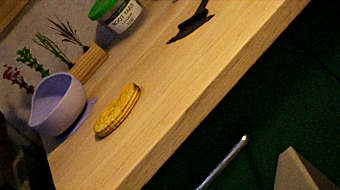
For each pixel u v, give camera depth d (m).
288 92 1.435
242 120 1.431
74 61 1.917
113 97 1.693
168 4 1.819
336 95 1.451
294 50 1.422
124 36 1.906
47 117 1.709
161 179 1.427
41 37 1.953
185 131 1.398
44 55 1.963
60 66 1.974
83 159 1.591
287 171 0.089
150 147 1.396
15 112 1.978
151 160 1.398
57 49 1.965
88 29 1.968
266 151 1.450
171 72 1.545
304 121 1.451
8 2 1.908
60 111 1.708
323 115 1.454
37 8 1.938
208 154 1.433
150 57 1.684
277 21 1.387
